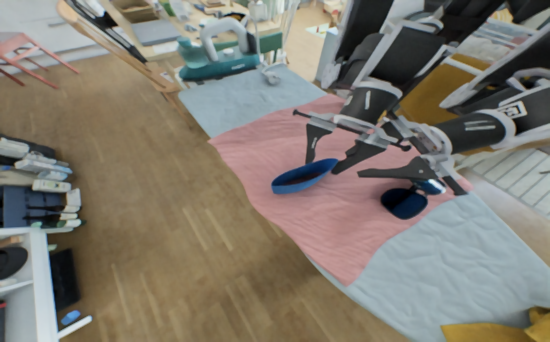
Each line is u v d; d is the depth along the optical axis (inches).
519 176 49.16
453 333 8.13
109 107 63.48
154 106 63.92
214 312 33.27
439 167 7.05
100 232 40.76
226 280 35.97
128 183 47.45
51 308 29.20
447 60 19.89
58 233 40.58
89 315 32.92
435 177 6.93
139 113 61.93
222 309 33.51
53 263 36.24
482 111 6.62
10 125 58.48
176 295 34.61
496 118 6.15
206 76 19.08
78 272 36.54
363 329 32.13
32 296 28.33
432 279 9.28
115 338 31.28
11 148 42.46
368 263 9.65
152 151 53.18
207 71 18.53
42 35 67.78
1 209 39.33
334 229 10.56
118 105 64.08
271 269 37.05
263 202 11.41
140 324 32.30
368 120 7.31
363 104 7.05
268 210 11.12
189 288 35.22
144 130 57.68
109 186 46.95
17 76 73.25
